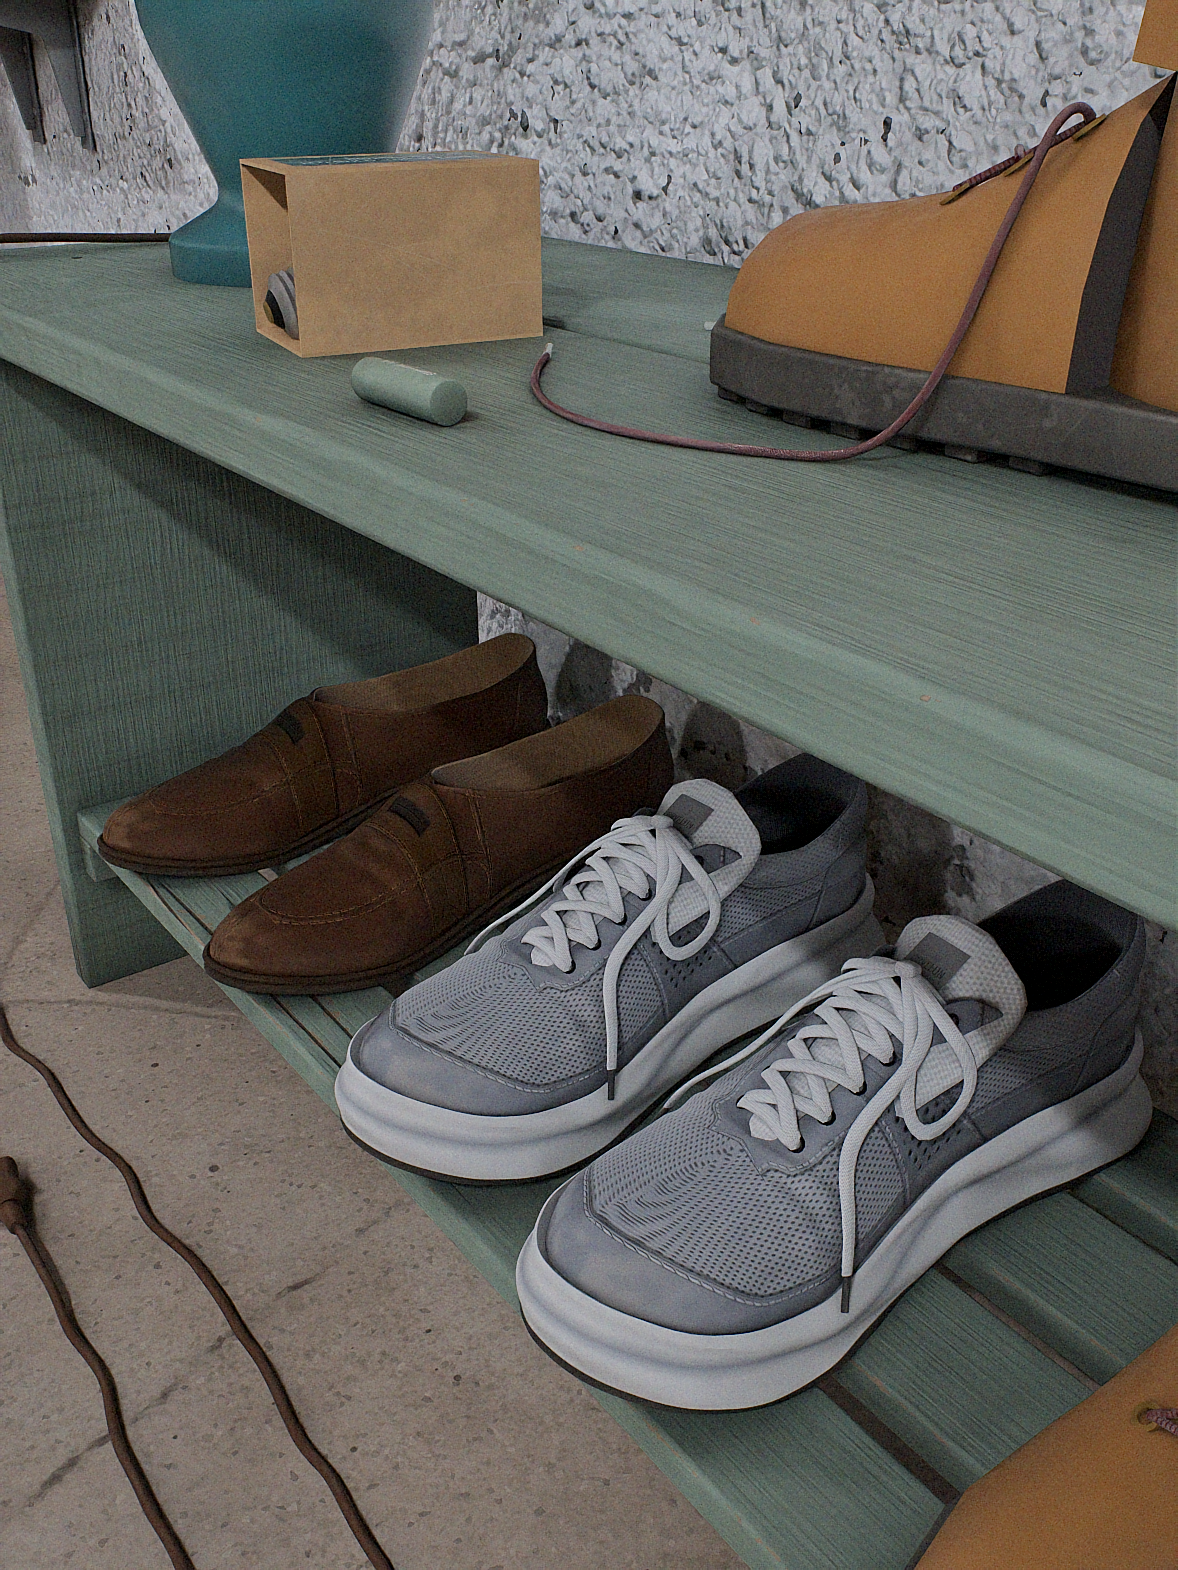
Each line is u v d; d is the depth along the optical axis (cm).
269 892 78.0
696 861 67.8
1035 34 63.1
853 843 73.8
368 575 101.3
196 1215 80.9
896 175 71.0
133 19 134.9
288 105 71.4
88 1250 78.7
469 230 58.8
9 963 103.1
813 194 75.3
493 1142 61.7
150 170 140.6
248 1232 79.8
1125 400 39.3
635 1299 51.2
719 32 77.5
